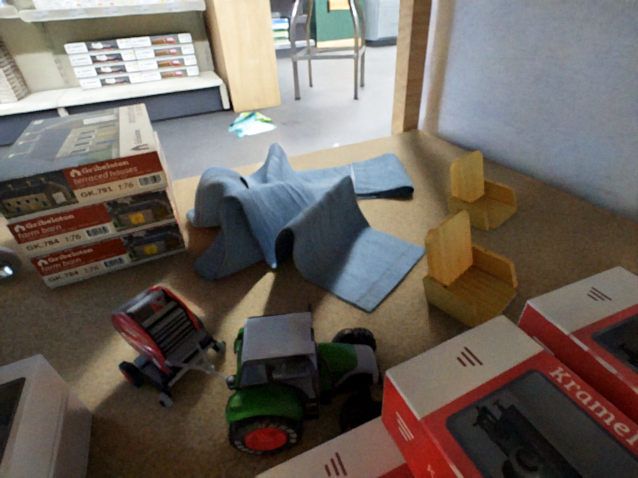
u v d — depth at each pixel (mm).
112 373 360
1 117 1596
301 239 447
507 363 149
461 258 440
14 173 403
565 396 136
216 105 1953
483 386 141
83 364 371
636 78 566
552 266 461
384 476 155
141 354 346
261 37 1816
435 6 915
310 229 458
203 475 277
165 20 1924
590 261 466
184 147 1513
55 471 242
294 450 289
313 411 316
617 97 597
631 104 582
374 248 508
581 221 545
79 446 283
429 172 722
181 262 511
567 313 170
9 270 486
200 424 311
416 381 144
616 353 150
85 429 302
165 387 316
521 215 568
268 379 263
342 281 453
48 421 252
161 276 487
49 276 465
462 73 893
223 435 302
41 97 1716
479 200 601
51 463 241
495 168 722
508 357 151
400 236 537
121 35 1879
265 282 465
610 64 594
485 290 421
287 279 468
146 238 497
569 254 480
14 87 1660
